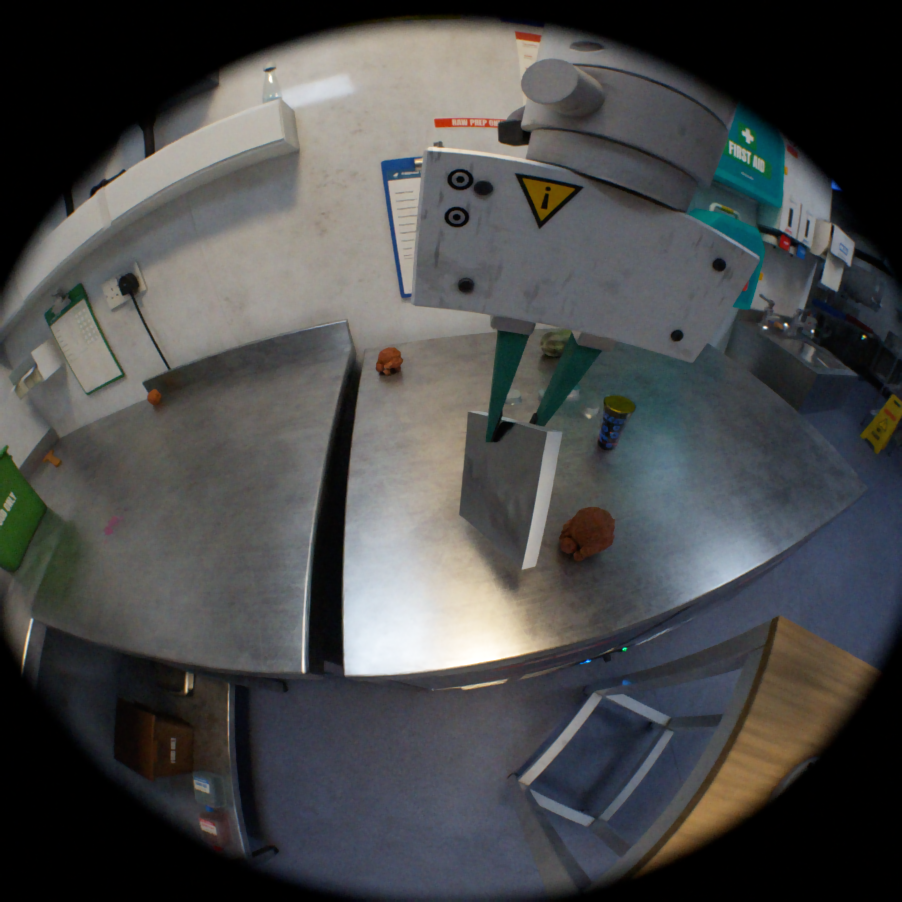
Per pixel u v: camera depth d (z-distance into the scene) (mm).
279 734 724
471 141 400
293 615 244
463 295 115
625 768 578
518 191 77
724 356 622
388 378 581
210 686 683
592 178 69
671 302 104
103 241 317
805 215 350
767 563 258
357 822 496
